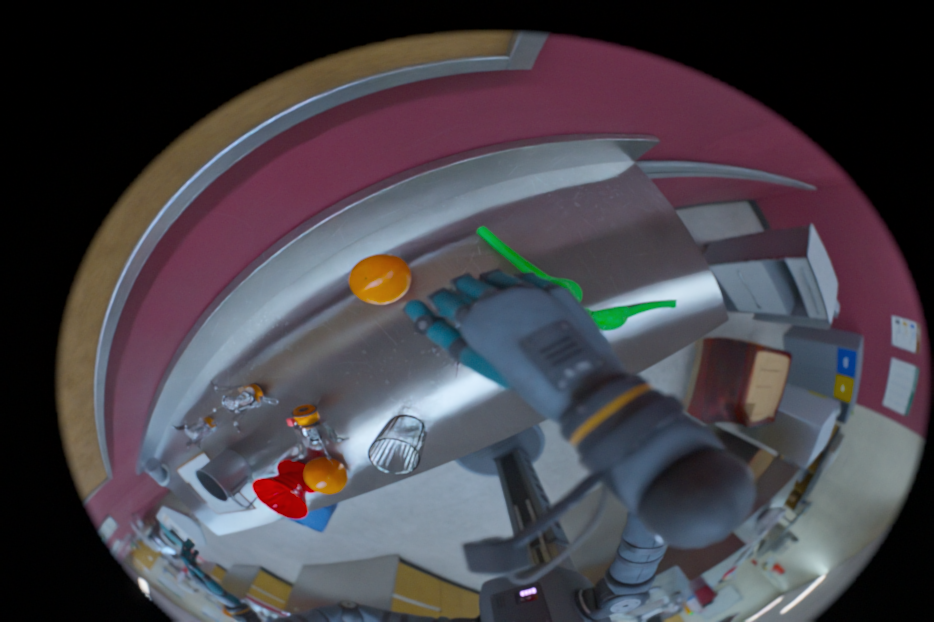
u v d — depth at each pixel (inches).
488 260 13.10
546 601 12.46
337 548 66.98
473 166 8.54
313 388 14.25
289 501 14.14
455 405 15.52
